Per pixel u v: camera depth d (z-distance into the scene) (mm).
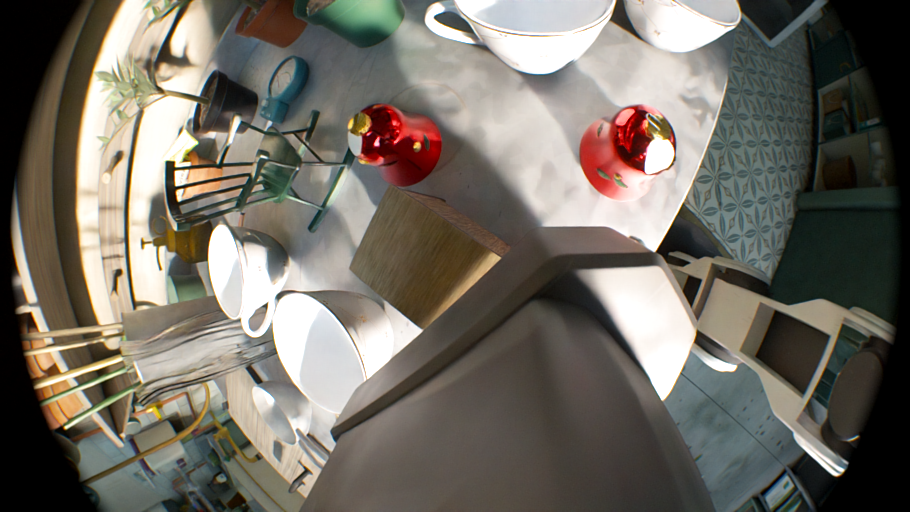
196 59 193
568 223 164
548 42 93
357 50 201
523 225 173
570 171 161
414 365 54
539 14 136
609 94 146
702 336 307
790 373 105
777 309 159
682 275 524
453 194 185
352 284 218
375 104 141
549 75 157
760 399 606
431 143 175
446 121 182
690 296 450
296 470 294
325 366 180
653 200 145
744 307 230
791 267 499
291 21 198
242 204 133
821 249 305
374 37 182
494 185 176
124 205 166
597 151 135
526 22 144
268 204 249
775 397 104
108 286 153
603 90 147
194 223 102
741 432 637
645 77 135
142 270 255
